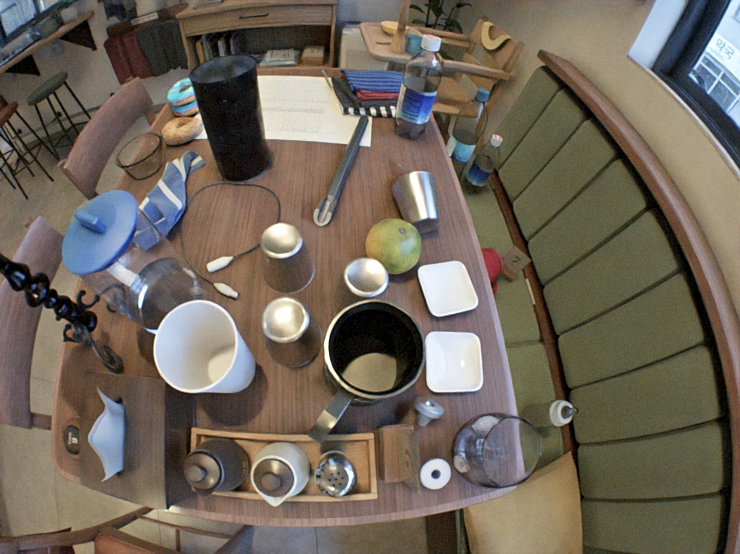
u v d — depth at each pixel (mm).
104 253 187
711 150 292
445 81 1186
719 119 305
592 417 514
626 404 434
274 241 347
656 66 425
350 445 311
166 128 506
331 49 1307
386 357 367
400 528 795
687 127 339
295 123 580
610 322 513
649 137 456
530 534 388
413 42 797
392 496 290
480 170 831
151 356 333
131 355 328
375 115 613
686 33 285
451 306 405
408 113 528
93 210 202
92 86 1333
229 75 387
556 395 645
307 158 530
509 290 769
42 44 682
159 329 241
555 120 663
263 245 342
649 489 308
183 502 252
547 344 713
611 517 365
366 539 767
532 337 714
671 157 405
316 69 719
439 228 481
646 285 433
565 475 460
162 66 1320
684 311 339
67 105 1365
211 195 468
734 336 233
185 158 482
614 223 514
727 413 214
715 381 249
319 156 535
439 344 378
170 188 447
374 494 273
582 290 601
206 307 267
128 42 1109
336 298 377
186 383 251
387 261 389
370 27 969
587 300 583
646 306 426
